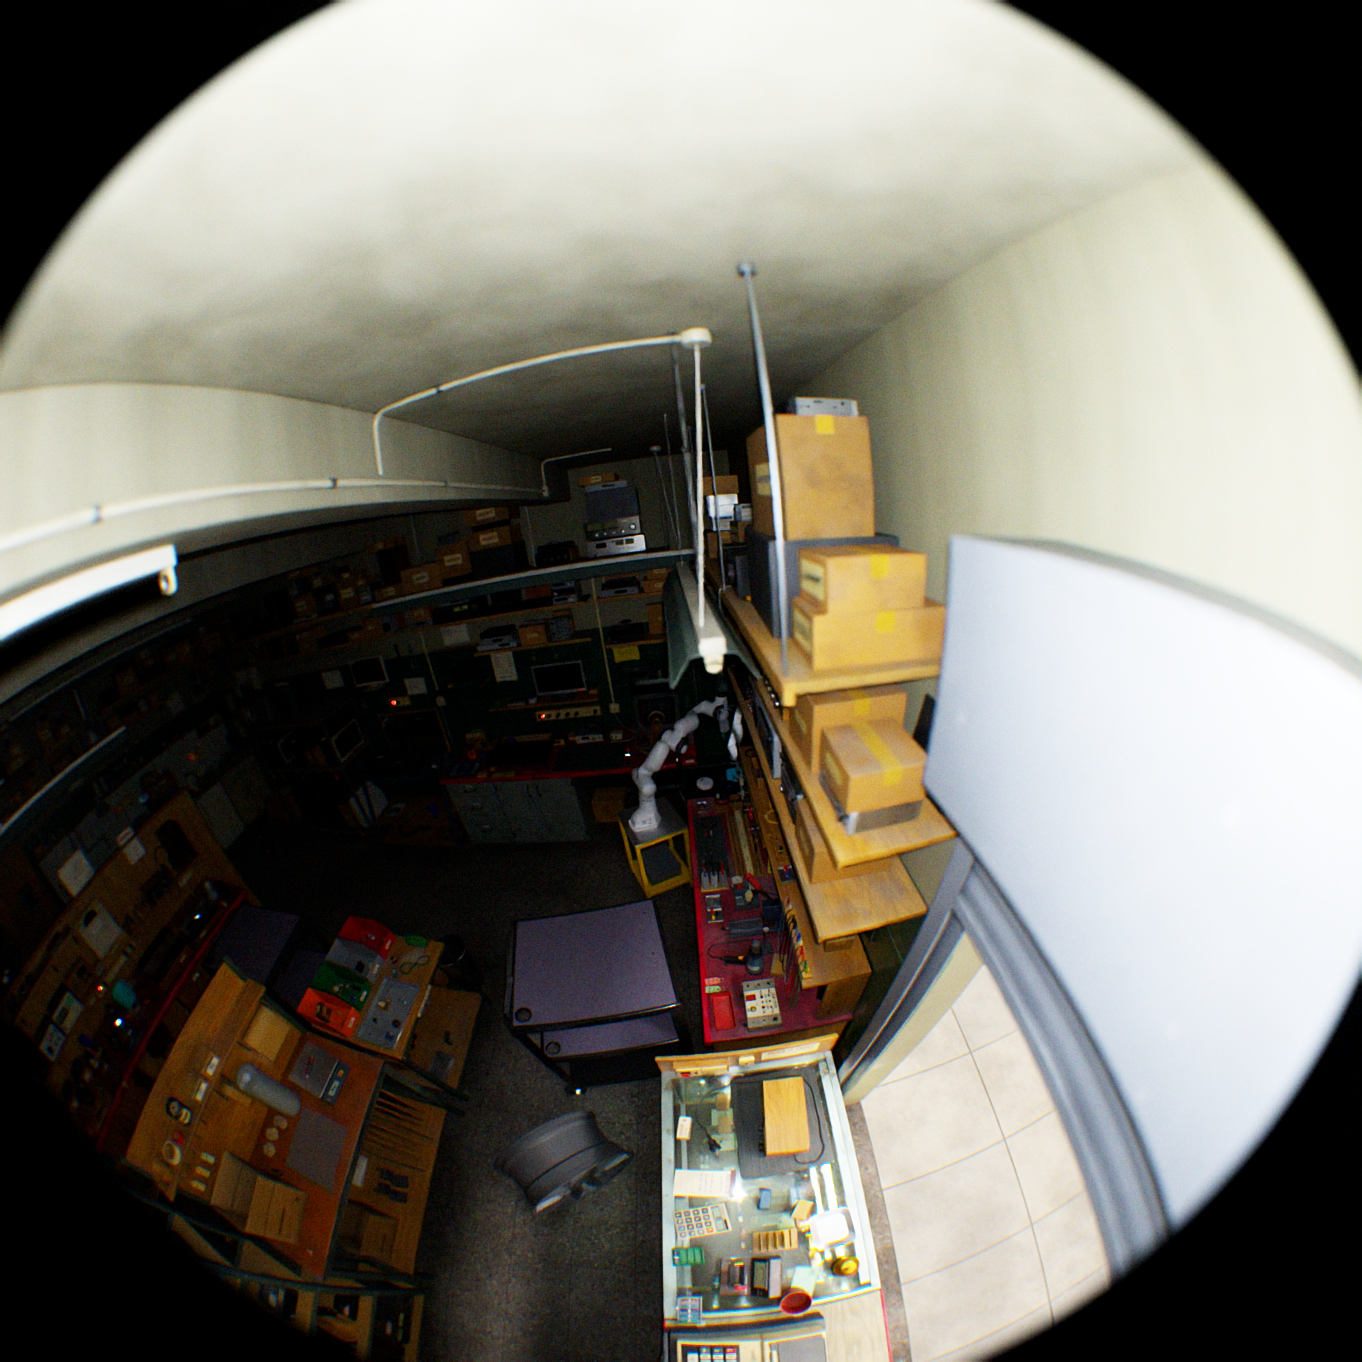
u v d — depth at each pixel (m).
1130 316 0.158
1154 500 0.236
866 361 0.797
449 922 2.782
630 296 0.559
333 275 0.260
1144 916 0.155
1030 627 0.317
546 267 0.420
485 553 2.977
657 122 0.163
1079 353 0.260
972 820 0.429
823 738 0.856
